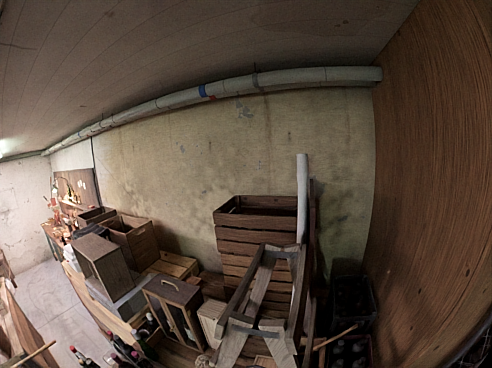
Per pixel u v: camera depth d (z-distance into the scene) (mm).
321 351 512
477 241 135
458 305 124
